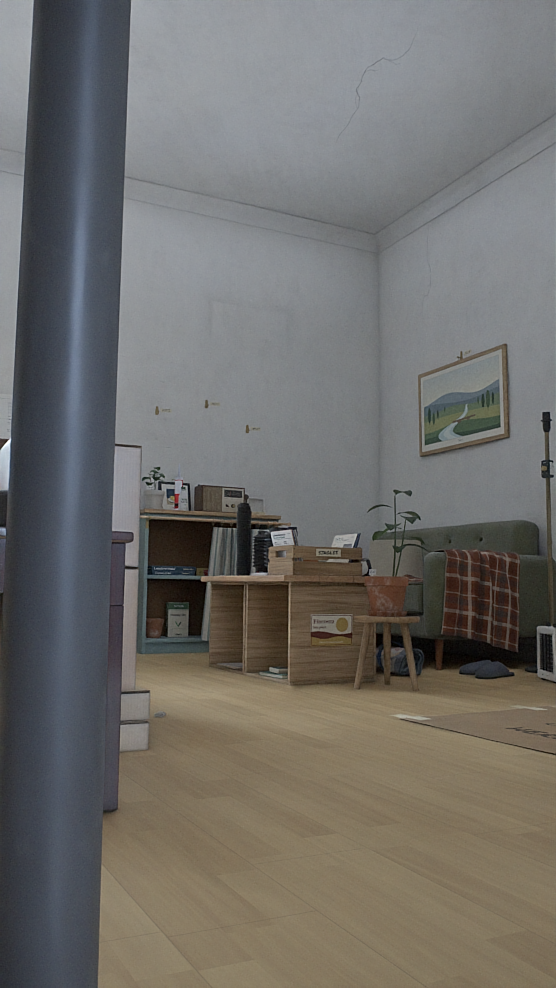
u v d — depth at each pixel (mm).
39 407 177
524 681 3661
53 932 165
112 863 1194
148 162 5213
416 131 4821
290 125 4776
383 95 4470
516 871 1178
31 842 166
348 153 5077
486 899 1070
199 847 1274
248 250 5846
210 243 5720
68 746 170
